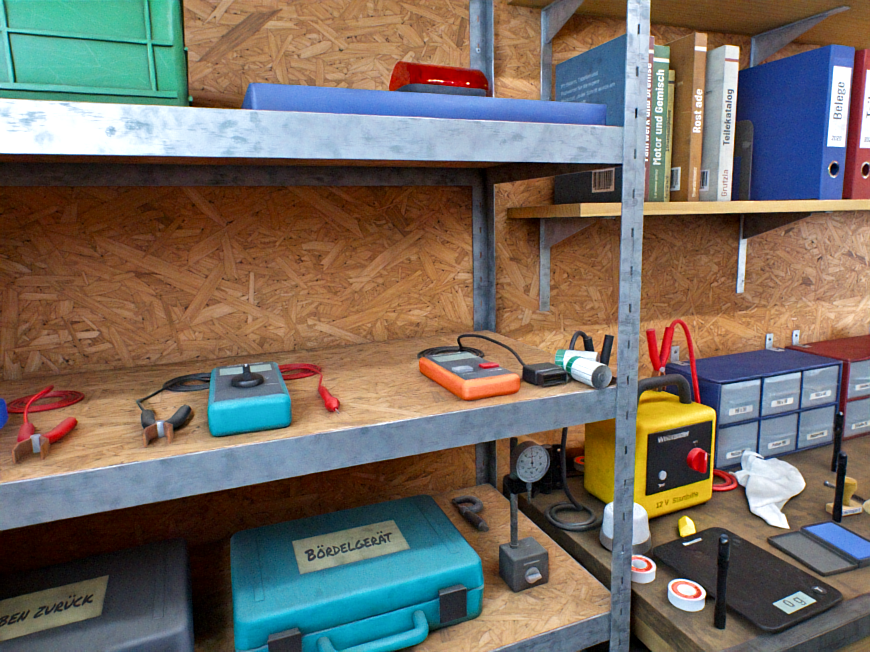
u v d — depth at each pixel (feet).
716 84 3.500
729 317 4.791
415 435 2.226
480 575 2.683
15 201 2.841
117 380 2.853
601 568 3.138
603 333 4.323
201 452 1.934
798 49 4.654
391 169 3.512
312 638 2.411
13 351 2.927
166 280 3.148
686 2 3.695
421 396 2.477
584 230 4.128
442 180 3.647
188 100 1.887
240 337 3.338
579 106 2.373
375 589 2.499
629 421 2.611
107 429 2.164
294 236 3.371
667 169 3.552
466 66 3.619
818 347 5.009
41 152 1.647
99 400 2.530
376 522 3.036
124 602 2.387
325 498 3.677
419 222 3.650
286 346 3.445
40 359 2.977
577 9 3.773
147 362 3.170
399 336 3.709
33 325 2.944
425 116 2.133
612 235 4.226
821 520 3.513
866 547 3.143
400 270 3.648
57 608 2.357
